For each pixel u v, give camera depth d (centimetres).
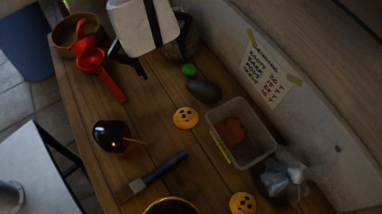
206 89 56.7
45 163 70.0
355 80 33.1
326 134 42.3
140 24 34.0
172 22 36.2
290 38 43.0
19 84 172.3
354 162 37.4
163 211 44.4
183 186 51.4
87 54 58.9
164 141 56.8
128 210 48.2
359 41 29.4
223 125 58.2
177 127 58.8
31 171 68.2
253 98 62.7
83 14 74.3
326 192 48.7
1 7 18.8
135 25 33.9
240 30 53.7
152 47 37.9
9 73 178.4
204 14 65.2
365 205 37.5
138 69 42.3
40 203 63.1
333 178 44.8
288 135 54.9
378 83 29.1
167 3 33.7
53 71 177.1
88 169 52.4
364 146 35.5
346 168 40.0
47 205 63.1
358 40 29.4
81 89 63.9
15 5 19.6
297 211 48.3
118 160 54.0
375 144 33.4
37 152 71.8
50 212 62.1
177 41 40.7
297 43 41.9
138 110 60.9
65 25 74.2
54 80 174.7
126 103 61.9
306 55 41.2
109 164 53.3
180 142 56.8
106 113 60.2
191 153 55.4
